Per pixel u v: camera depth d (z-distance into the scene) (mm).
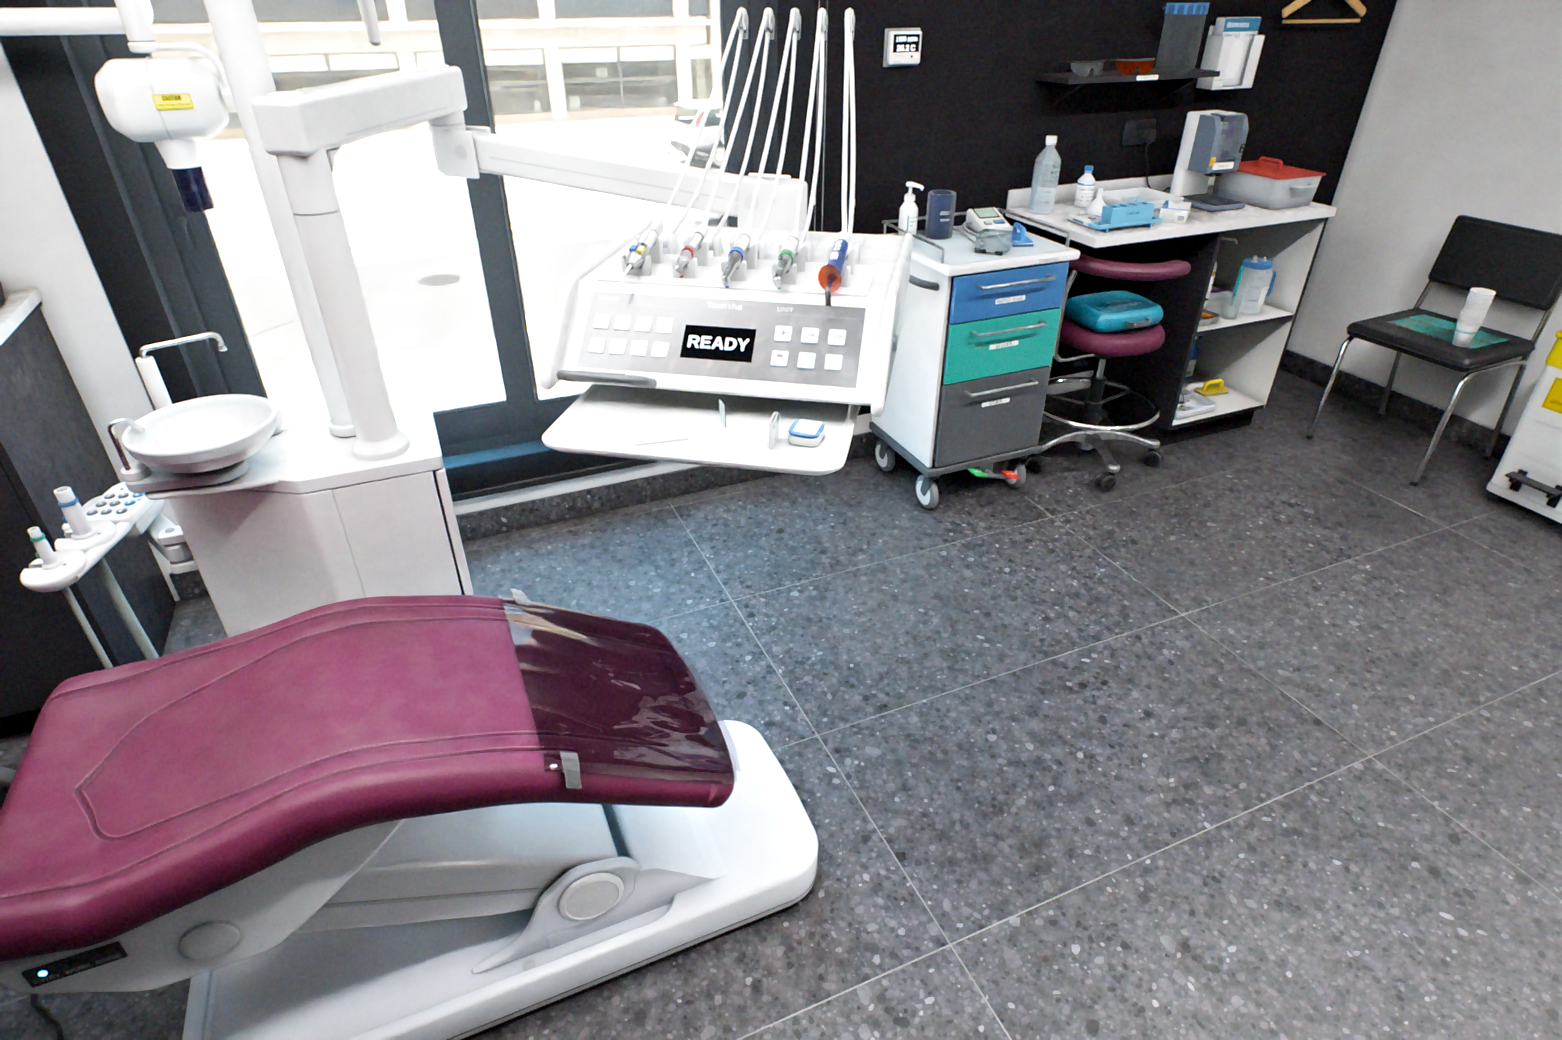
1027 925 1725
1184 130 3109
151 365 1532
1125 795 2000
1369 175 3630
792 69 1546
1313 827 1925
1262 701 2261
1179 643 2457
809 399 1187
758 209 1620
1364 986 1621
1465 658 2405
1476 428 3450
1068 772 2057
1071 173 3173
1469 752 2113
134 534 1655
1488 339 3132
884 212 2943
